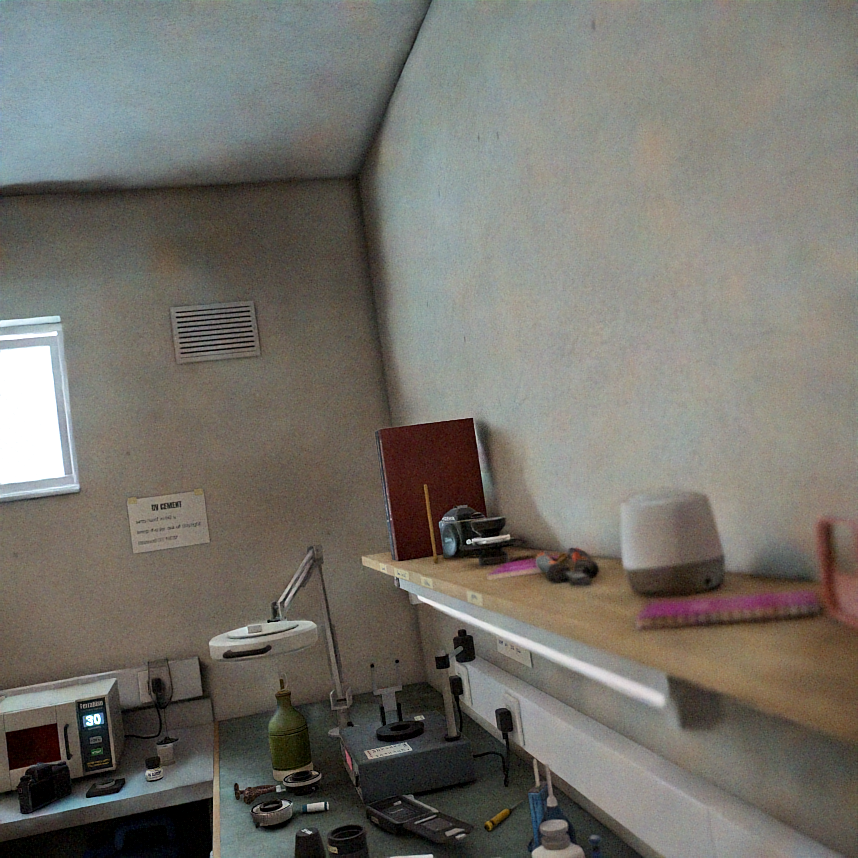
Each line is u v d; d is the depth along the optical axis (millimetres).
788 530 903
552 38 1300
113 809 1964
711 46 929
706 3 929
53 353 2681
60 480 2656
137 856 2168
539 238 1439
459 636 1904
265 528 2655
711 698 721
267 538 2654
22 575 2496
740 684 571
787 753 951
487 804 1633
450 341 2012
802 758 927
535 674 1721
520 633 1042
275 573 2651
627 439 1224
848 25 742
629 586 1003
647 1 1039
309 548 2193
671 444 1110
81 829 2438
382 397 2767
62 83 1967
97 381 2584
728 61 905
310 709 2560
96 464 2564
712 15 921
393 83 2191
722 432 997
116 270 2621
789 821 963
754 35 860
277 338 2710
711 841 1036
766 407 913
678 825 1111
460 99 1737
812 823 924
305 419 2708
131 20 1758
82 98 2048
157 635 2563
